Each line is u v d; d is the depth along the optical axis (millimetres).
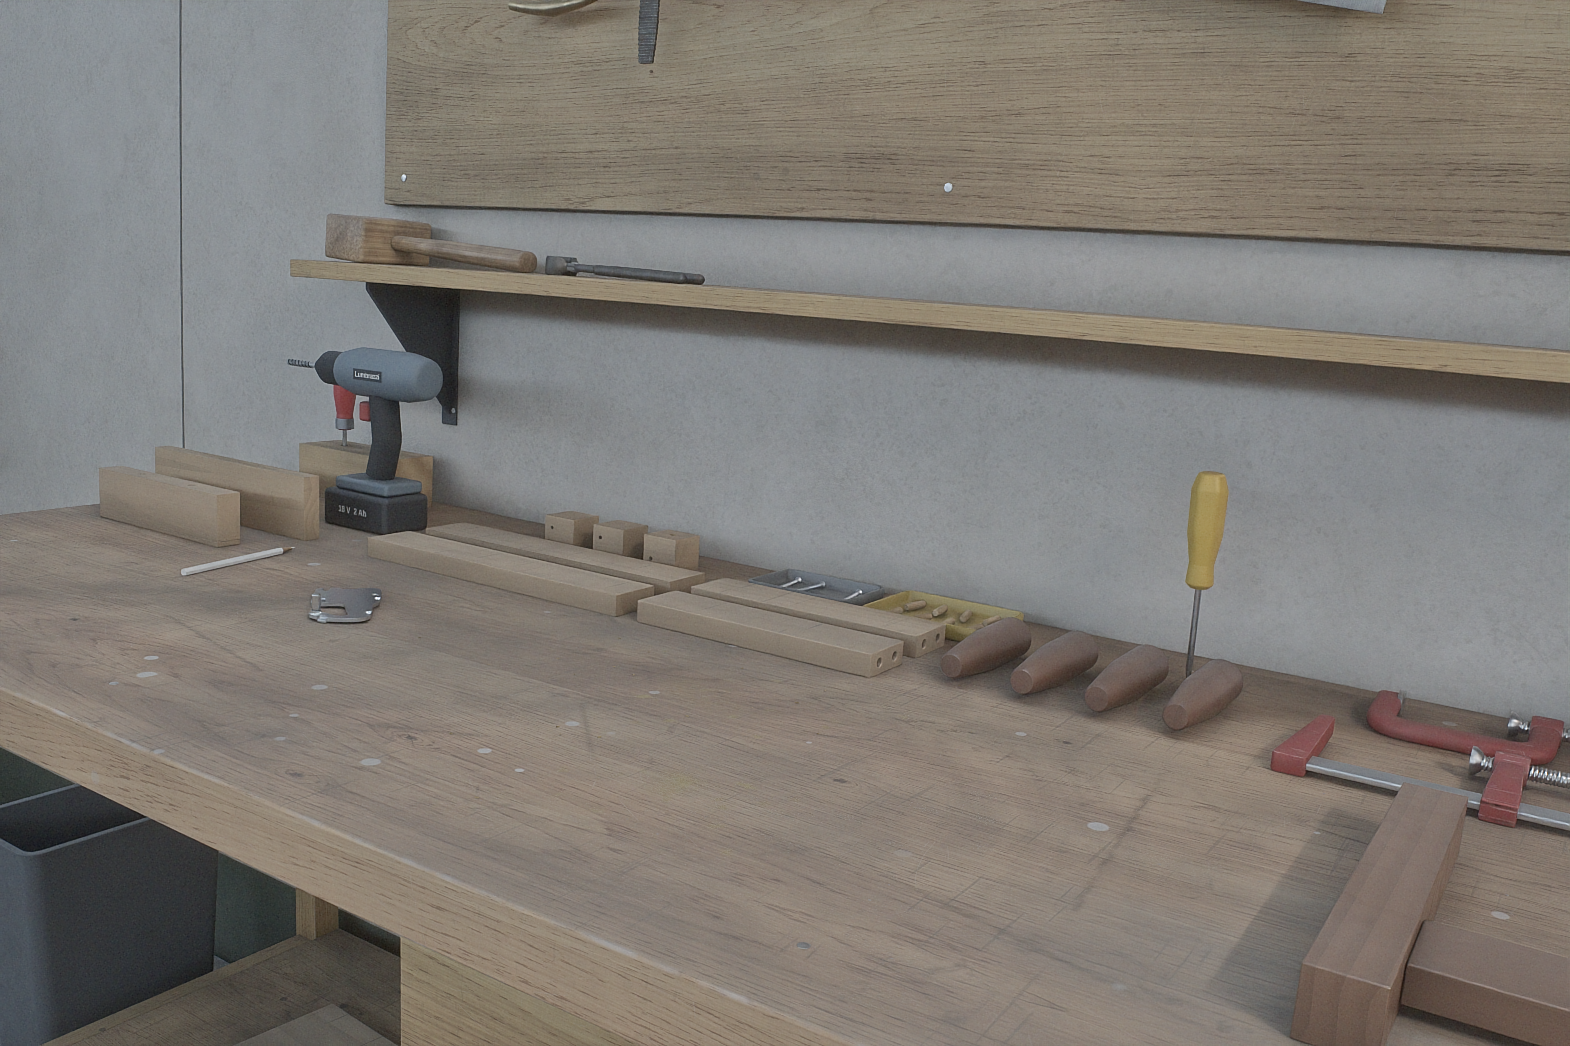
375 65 1824
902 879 771
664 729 998
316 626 1208
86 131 2223
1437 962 640
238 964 1919
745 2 1472
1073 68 1282
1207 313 1260
